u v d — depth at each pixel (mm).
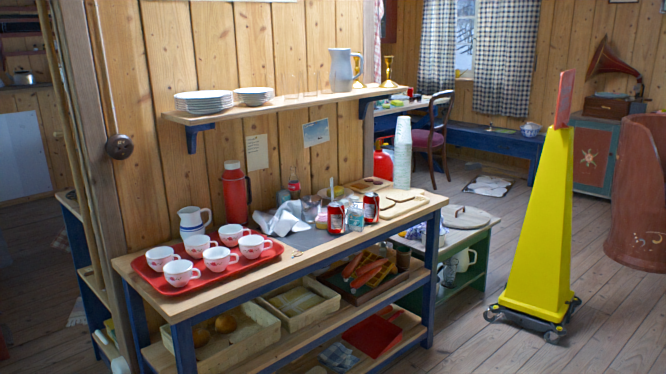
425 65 5408
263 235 1670
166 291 1375
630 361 2191
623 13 3950
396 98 4856
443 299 2493
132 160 1554
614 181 3077
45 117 4373
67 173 4617
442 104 5356
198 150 1709
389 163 2428
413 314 2371
